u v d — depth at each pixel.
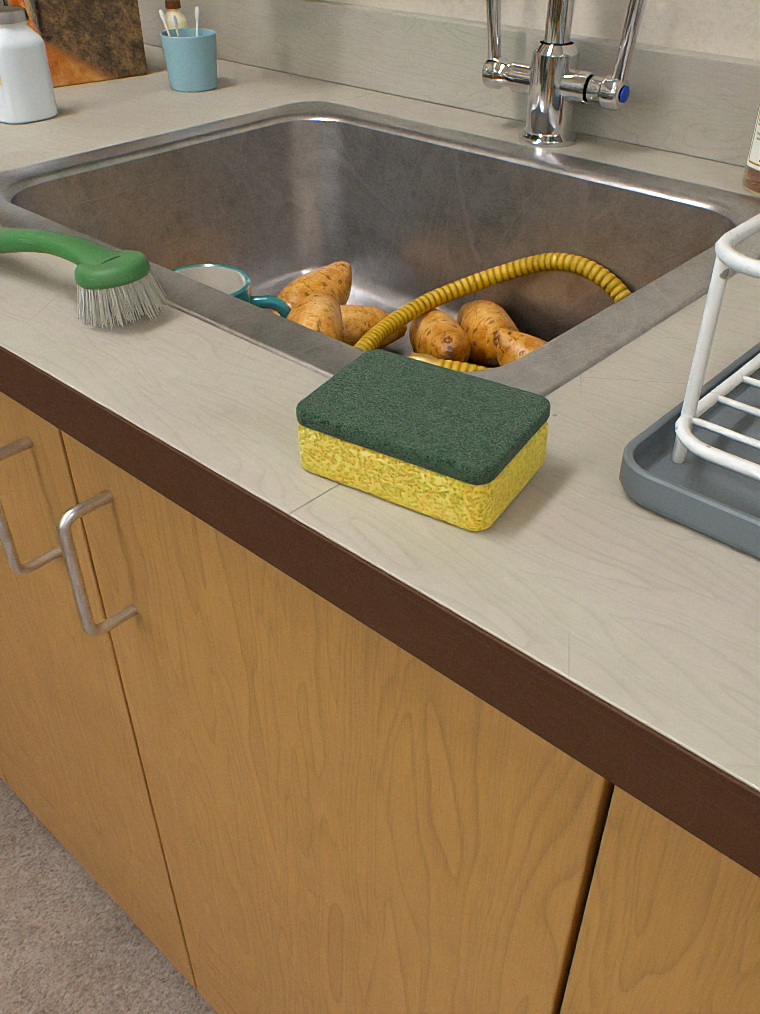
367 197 0.934
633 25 0.747
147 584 0.593
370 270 0.972
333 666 0.474
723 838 0.288
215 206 0.893
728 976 0.366
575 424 0.440
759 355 0.436
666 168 0.780
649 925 0.387
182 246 0.881
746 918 0.344
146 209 0.837
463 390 0.397
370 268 0.971
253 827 0.659
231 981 0.891
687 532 0.371
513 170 0.807
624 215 0.753
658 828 0.355
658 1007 0.410
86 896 1.209
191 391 0.466
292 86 1.035
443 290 0.826
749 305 0.552
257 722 0.572
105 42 1.038
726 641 0.321
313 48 1.046
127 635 0.660
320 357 0.490
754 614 0.332
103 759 0.849
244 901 0.751
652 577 0.349
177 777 0.726
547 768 0.387
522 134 0.844
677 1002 0.398
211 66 1.005
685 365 0.489
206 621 0.556
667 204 0.724
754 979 0.356
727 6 0.751
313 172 0.951
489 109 0.925
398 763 0.472
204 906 0.838
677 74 0.785
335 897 0.612
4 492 0.704
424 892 0.518
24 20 0.869
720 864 0.340
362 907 0.589
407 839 0.504
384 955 0.599
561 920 0.433
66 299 0.558
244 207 0.919
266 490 0.395
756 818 0.274
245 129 0.888
